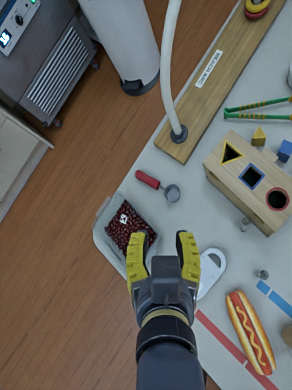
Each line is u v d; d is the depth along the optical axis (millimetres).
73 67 1700
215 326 533
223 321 530
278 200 538
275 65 620
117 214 658
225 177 508
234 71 638
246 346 469
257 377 486
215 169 519
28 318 1610
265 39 646
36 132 1796
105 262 1498
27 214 1828
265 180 477
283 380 470
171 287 157
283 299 499
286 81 600
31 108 1616
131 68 1530
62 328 1502
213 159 526
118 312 1395
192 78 701
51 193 1788
